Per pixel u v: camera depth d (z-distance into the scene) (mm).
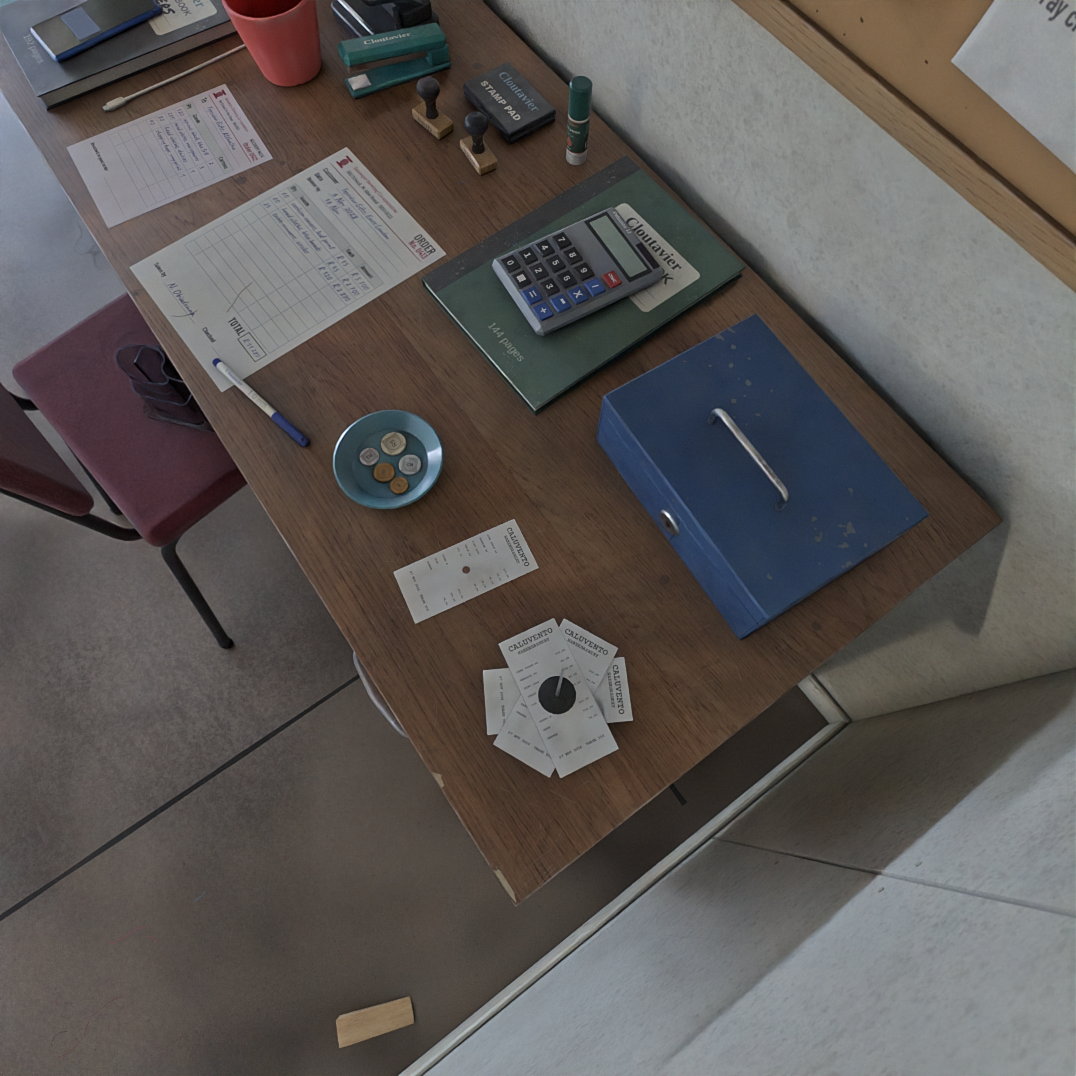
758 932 711
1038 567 741
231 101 914
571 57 915
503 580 697
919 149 575
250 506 1533
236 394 767
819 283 775
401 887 1281
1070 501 664
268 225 846
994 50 490
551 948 1249
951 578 864
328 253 832
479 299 792
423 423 741
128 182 867
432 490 730
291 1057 1193
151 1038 1201
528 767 638
